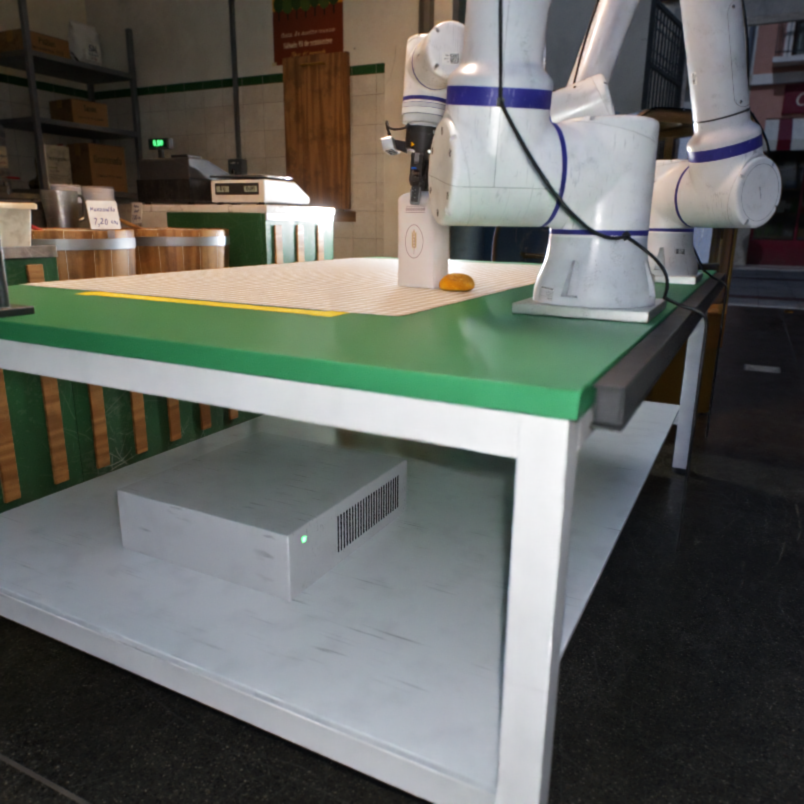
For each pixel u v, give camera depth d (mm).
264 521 1137
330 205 3824
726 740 1150
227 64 3974
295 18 3706
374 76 3583
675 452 2368
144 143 4389
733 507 2100
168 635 1024
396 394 688
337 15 3594
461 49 1264
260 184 2614
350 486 1291
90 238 1945
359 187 3770
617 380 659
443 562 1254
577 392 601
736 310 6967
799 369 4137
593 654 1374
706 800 1029
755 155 1509
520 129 962
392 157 3643
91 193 2650
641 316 1016
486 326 969
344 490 1272
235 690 927
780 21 6657
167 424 2222
